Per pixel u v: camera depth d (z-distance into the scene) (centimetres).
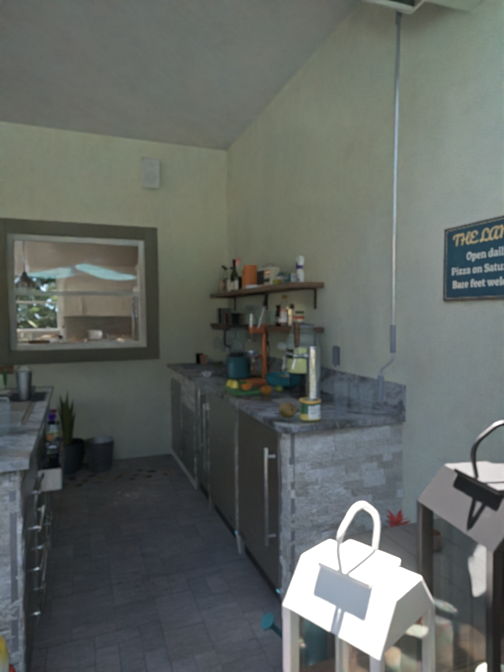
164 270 476.0
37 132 430.9
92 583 254.7
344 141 278.7
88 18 276.1
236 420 282.9
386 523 233.7
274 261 380.6
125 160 458.1
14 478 165.6
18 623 168.1
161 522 326.9
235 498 285.2
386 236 243.1
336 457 221.7
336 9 268.5
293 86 340.8
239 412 273.5
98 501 364.7
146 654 202.0
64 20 278.1
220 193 492.3
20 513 167.1
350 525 226.5
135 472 430.3
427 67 213.5
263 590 246.5
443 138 204.9
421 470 222.8
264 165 395.6
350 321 276.8
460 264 195.3
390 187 239.3
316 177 311.6
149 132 443.4
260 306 412.1
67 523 327.5
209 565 271.0
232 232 480.4
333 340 295.7
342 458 223.0
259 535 247.5
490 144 182.3
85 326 968.7
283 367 286.4
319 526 221.1
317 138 309.2
